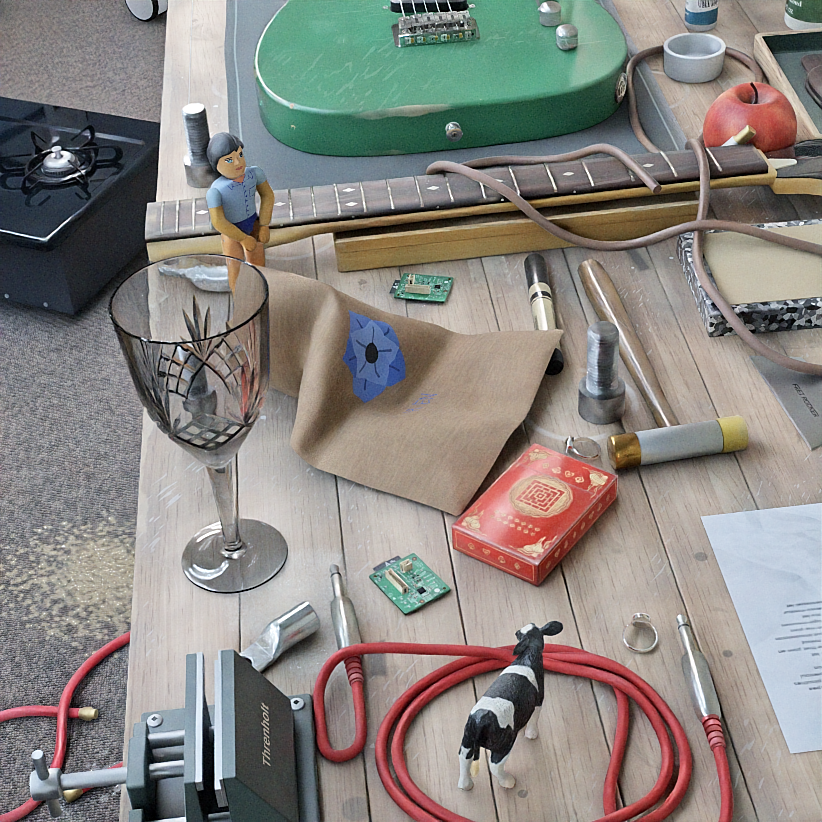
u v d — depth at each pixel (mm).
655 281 1095
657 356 1024
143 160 2779
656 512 901
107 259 2745
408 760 766
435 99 1237
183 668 824
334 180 1230
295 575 877
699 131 1268
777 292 1039
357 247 1115
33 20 3778
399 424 947
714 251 1084
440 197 1121
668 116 1284
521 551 855
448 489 915
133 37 3662
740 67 1357
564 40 1282
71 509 2305
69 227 2607
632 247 1107
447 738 776
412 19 1320
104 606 2137
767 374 997
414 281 1105
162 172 1265
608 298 1050
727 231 1105
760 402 978
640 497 912
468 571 871
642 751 762
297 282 973
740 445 931
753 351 1022
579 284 1098
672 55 1332
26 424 2478
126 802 756
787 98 1272
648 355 1025
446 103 1231
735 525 887
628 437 924
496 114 1239
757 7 1456
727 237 1098
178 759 764
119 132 2859
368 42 1319
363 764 767
